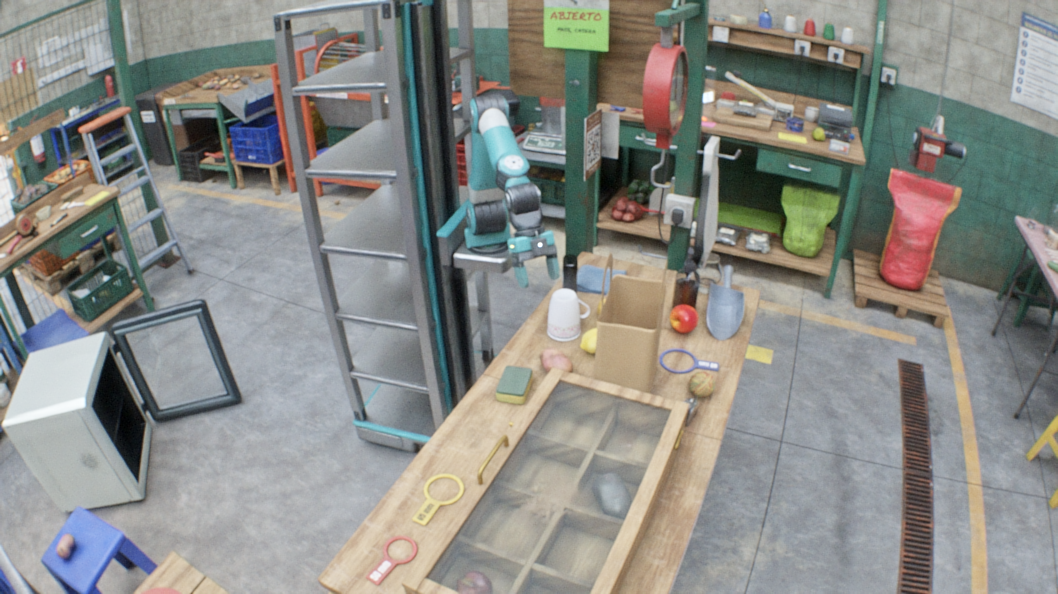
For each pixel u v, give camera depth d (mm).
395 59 1393
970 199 2999
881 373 2592
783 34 2900
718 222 3530
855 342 2804
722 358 1468
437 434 1274
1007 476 1941
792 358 2722
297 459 2244
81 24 4469
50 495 1750
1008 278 2987
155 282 3440
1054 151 2516
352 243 1810
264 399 2536
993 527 1743
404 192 1609
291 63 1483
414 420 2250
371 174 1608
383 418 2257
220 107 4303
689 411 1261
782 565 1794
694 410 1274
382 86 1447
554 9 1634
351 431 2387
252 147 4364
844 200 3440
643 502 973
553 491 1006
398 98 1453
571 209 2001
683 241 1832
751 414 2426
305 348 2852
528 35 1802
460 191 2113
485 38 3891
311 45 3913
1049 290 2948
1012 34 2318
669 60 1192
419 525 1071
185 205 4509
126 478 1877
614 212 3566
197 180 4930
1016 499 1826
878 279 3134
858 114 3111
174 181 5062
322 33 3931
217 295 3281
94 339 1963
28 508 1814
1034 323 2865
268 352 2824
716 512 2016
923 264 2884
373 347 2219
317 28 4384
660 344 1522
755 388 2560
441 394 2042
